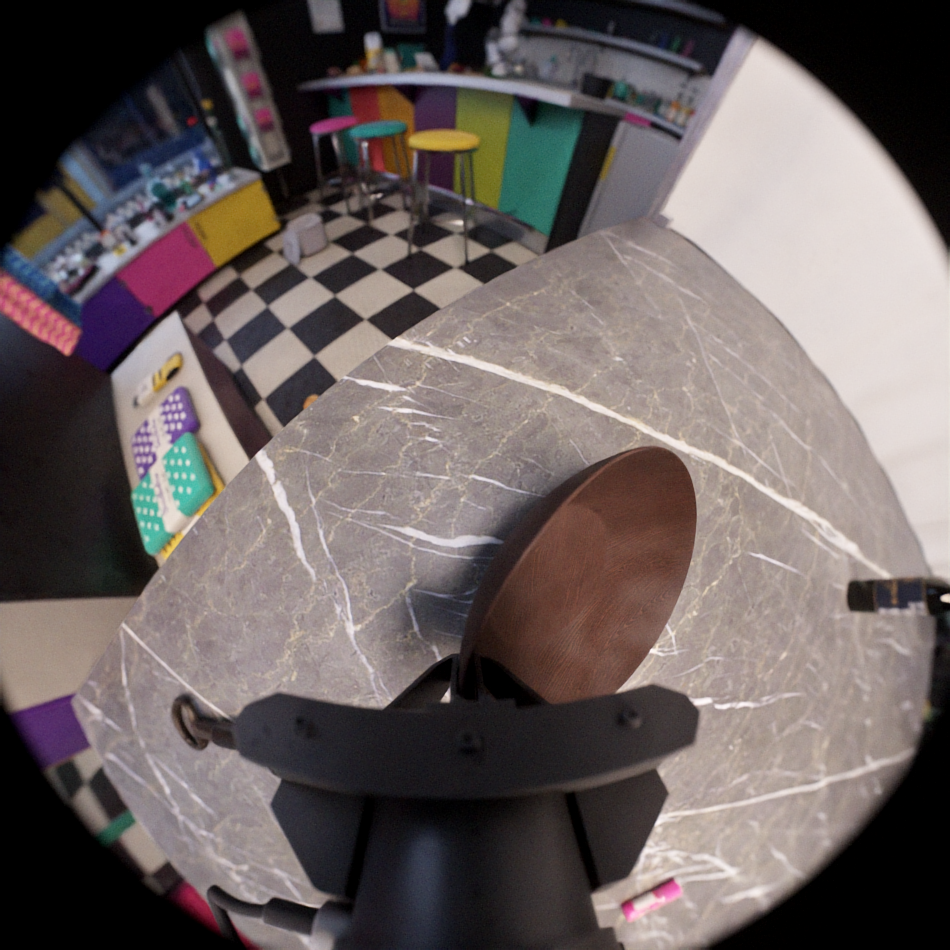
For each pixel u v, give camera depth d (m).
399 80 0.690
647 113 0.950
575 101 0.537
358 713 0.051
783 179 0.198
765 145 0.182
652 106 0.972
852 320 0.247
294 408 1.042
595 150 0.833
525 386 0.253
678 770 0.157
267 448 0.219
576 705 0.054
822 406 0.320
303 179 1.568
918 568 0.246
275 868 0.099
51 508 0.229
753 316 0.360
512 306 0.284
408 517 0.213
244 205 1.063
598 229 1.308
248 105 0.710
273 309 1.200
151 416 0.514
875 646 0.192
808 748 0.151
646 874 0.114
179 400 0.535
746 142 0.198
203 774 0.122
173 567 0.178
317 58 0.757
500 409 0.244
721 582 0.214
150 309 1.030
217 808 0.112
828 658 0.189
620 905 0.101
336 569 0.197
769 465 0.259
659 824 0.137
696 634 0.199
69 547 0.238
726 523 0.232
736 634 0.199
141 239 0.769
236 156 0.996
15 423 0.193
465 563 0.206
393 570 0.201
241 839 0.105
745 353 0.316
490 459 0.231
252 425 0.826
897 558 0.246
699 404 0.271
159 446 0.494
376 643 0.184
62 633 0.257
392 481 0.220
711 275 0.379
